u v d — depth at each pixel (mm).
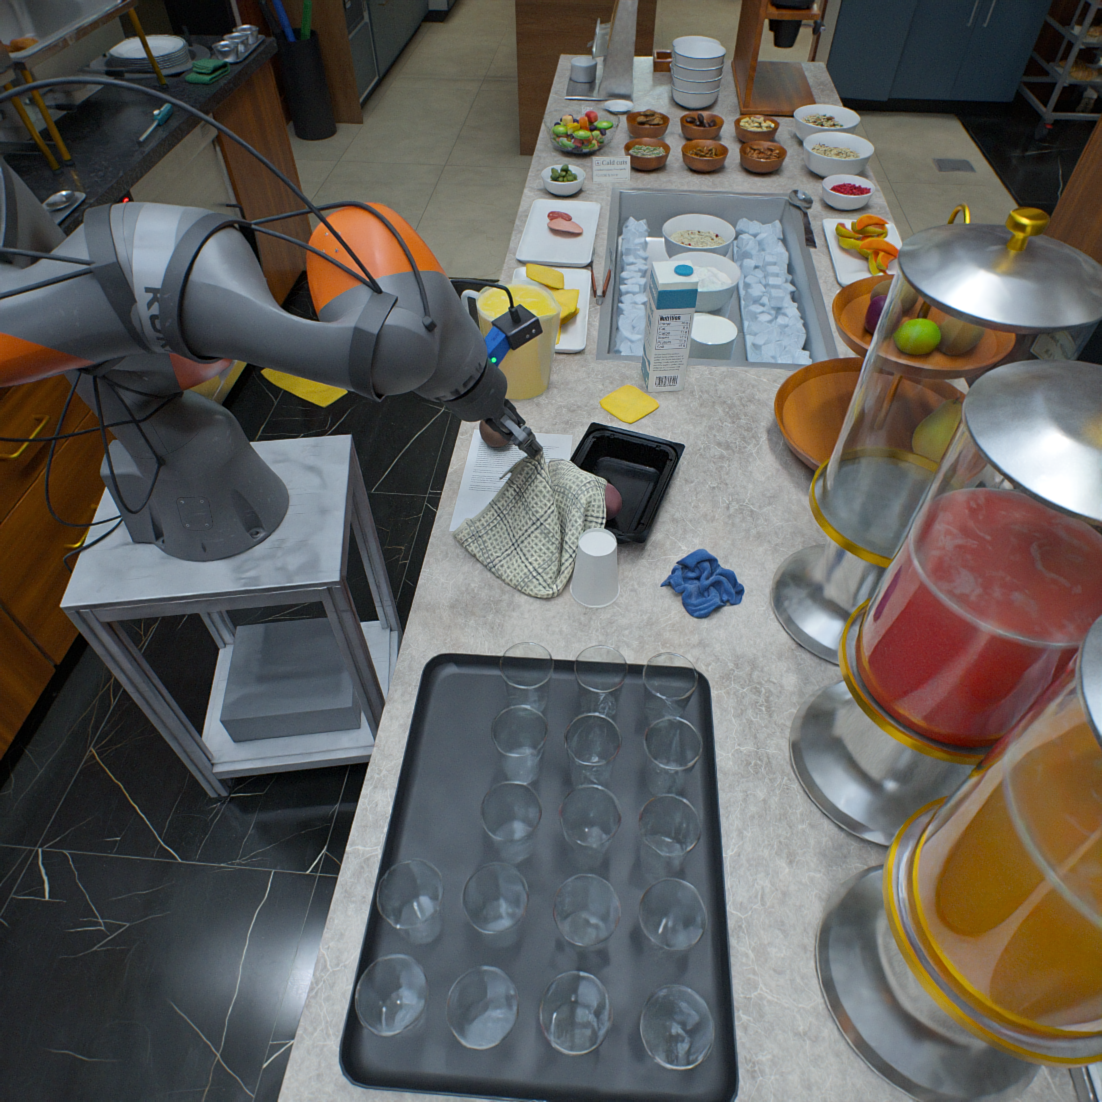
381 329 693
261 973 1558
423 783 880
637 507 1180
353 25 4454
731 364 1431
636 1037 714
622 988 741
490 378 859
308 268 731
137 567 1294
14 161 2048
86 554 1313
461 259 3520
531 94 4080
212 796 1780
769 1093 688
